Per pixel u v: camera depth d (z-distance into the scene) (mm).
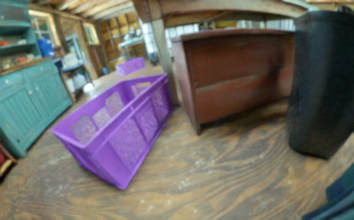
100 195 382
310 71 237
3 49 526
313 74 227
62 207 318
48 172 493
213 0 580
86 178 458
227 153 466
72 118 529
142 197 370
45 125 1006
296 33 327
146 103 558
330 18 116
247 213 258
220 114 549
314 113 256
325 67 183
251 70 466
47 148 720
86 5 2093
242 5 607
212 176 397
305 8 614
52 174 480
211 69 437
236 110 557
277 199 257
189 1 570
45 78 1088
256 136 497
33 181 424
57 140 801
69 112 1366
